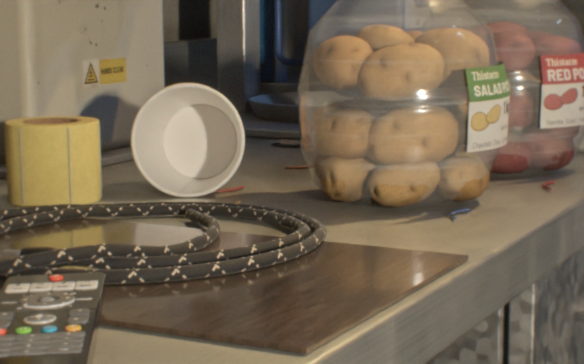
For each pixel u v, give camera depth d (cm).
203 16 178.5
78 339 52.5
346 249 77.5
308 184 104.7
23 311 57.6
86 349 51.3
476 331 91.1
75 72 114.0
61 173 94.4
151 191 101.8
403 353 65.3
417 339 67.0
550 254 89.2
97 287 61.8
